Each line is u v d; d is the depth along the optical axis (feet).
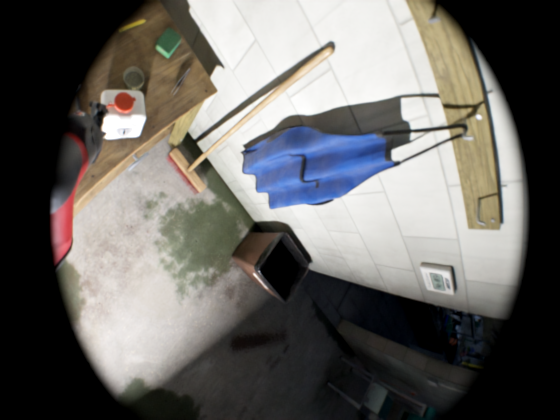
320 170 2.620
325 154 2.628
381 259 3.624
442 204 2.234
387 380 9.394
